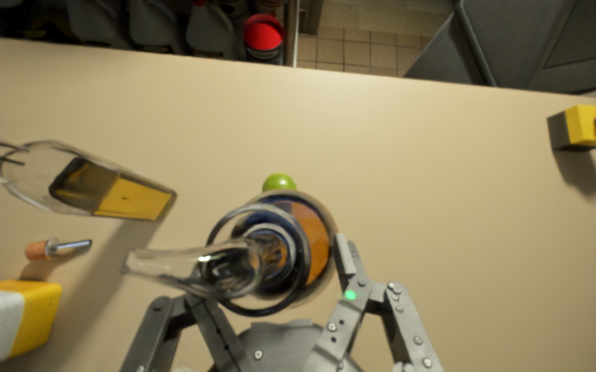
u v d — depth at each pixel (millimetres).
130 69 433
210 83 440
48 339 344
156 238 381
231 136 423
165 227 385
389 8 1491
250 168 415
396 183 431
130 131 411
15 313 296
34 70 418
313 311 379
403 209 422
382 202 422
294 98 447
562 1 524
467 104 474
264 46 921
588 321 410
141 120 416
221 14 817
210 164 411
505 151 460
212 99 434
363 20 1458
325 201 414
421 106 465
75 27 833
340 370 103
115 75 428
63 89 416
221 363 101
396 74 1403
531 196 446
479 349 387
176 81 435
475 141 459
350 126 445
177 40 907
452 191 436
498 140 464
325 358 100
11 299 293
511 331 397
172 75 437
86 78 423
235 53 997
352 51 1410
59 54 428
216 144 418
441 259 411
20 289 319
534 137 471
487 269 413
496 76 688
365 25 1453
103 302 358
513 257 421
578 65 633
